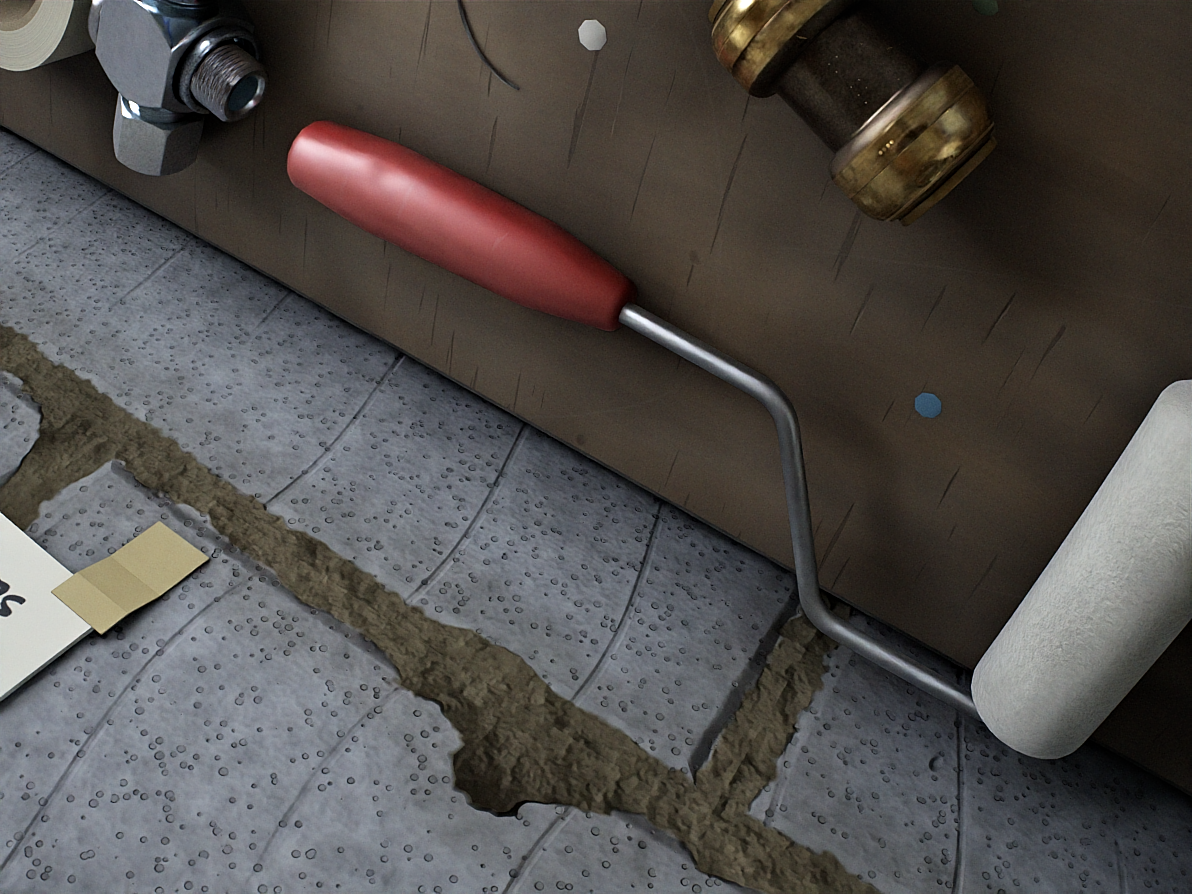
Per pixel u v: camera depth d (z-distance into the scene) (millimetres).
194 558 270
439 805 234
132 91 296
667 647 284
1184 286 207
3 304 331
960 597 277
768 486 292
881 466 270
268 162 330
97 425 299
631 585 299
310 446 313
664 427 301
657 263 275
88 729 226
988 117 194
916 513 272
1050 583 232
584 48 254
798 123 236
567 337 303
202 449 302
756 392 255
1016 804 267
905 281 242
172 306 349
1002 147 214
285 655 255
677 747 260
